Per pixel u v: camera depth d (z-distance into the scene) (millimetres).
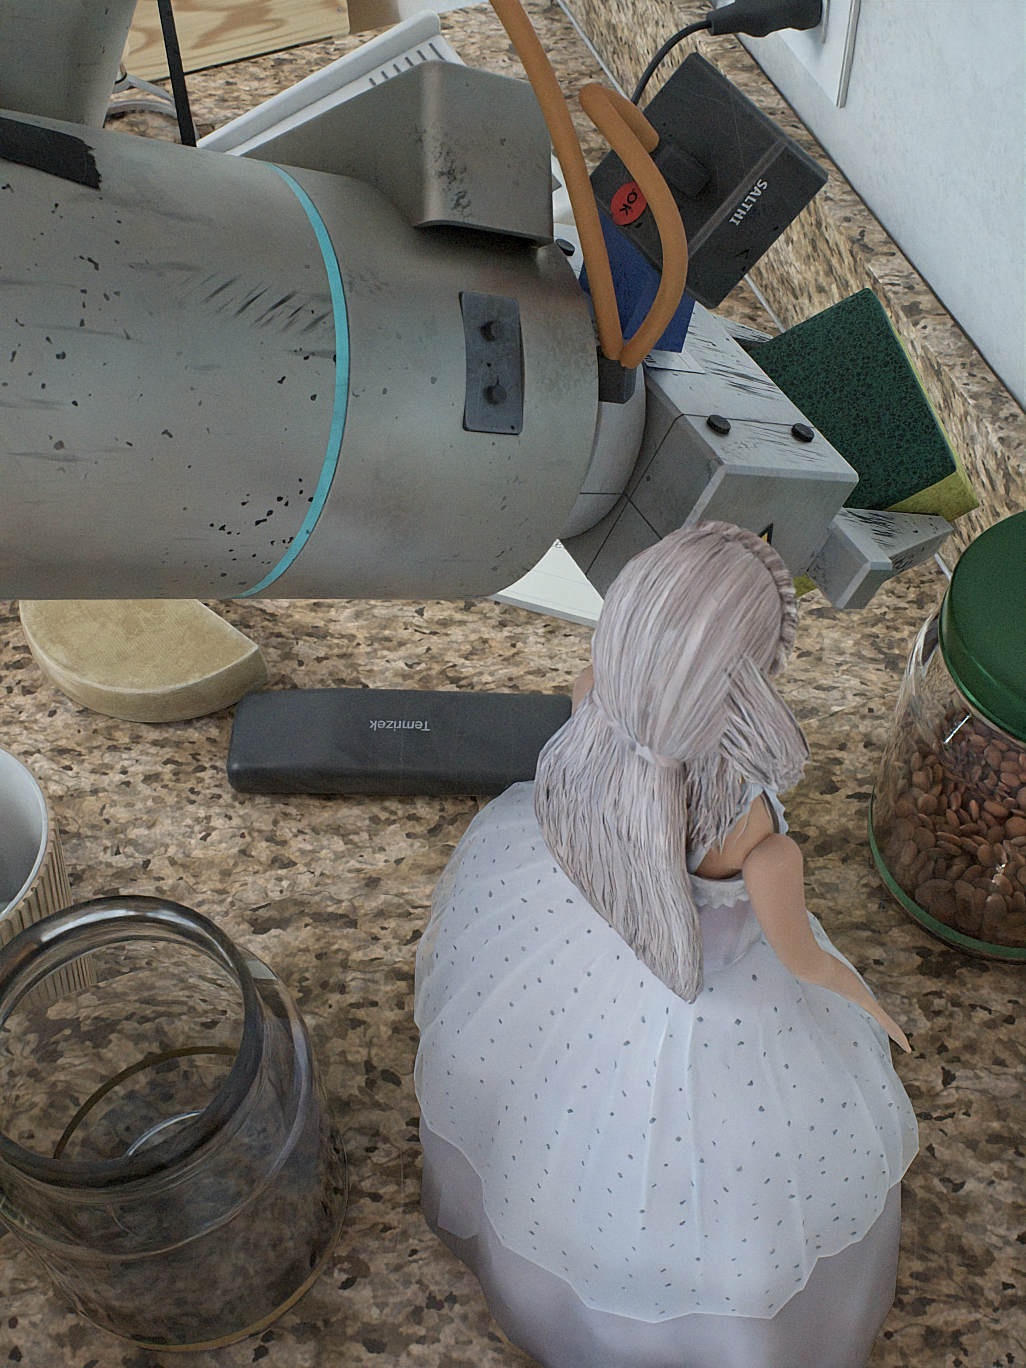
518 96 383
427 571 397
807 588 520
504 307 379
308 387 346
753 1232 381
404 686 811
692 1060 361
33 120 334
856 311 513
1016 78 693
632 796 304
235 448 340
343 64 1015
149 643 794
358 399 354
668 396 424
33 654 809
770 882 313
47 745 799
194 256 332
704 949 351
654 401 425
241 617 838
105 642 796
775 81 906
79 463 322
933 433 487
